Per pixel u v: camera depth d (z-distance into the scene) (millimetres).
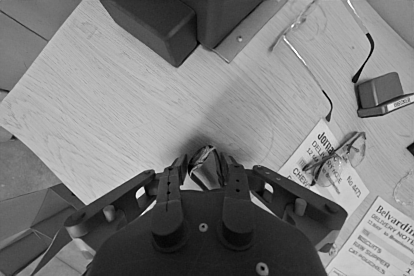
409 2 136
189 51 128
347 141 153
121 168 140
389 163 160
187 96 140
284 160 149
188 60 138
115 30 132
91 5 128
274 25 141
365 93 136
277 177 69
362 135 139
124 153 139
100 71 133
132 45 134
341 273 164
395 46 150
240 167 88
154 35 91
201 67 139
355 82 146
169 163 142
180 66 138
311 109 148
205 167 144
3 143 806
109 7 95
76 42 130
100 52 132
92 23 129
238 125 144
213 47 134
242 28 135
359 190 157
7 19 521
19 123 130
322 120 148
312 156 149
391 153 159
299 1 140
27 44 589
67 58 130
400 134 158
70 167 137
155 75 137
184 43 110
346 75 149
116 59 134
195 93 140
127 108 137
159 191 55
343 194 156
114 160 139
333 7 143
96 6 128
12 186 825
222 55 135
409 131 159
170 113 140
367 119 154
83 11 128
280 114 146
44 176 835
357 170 157
